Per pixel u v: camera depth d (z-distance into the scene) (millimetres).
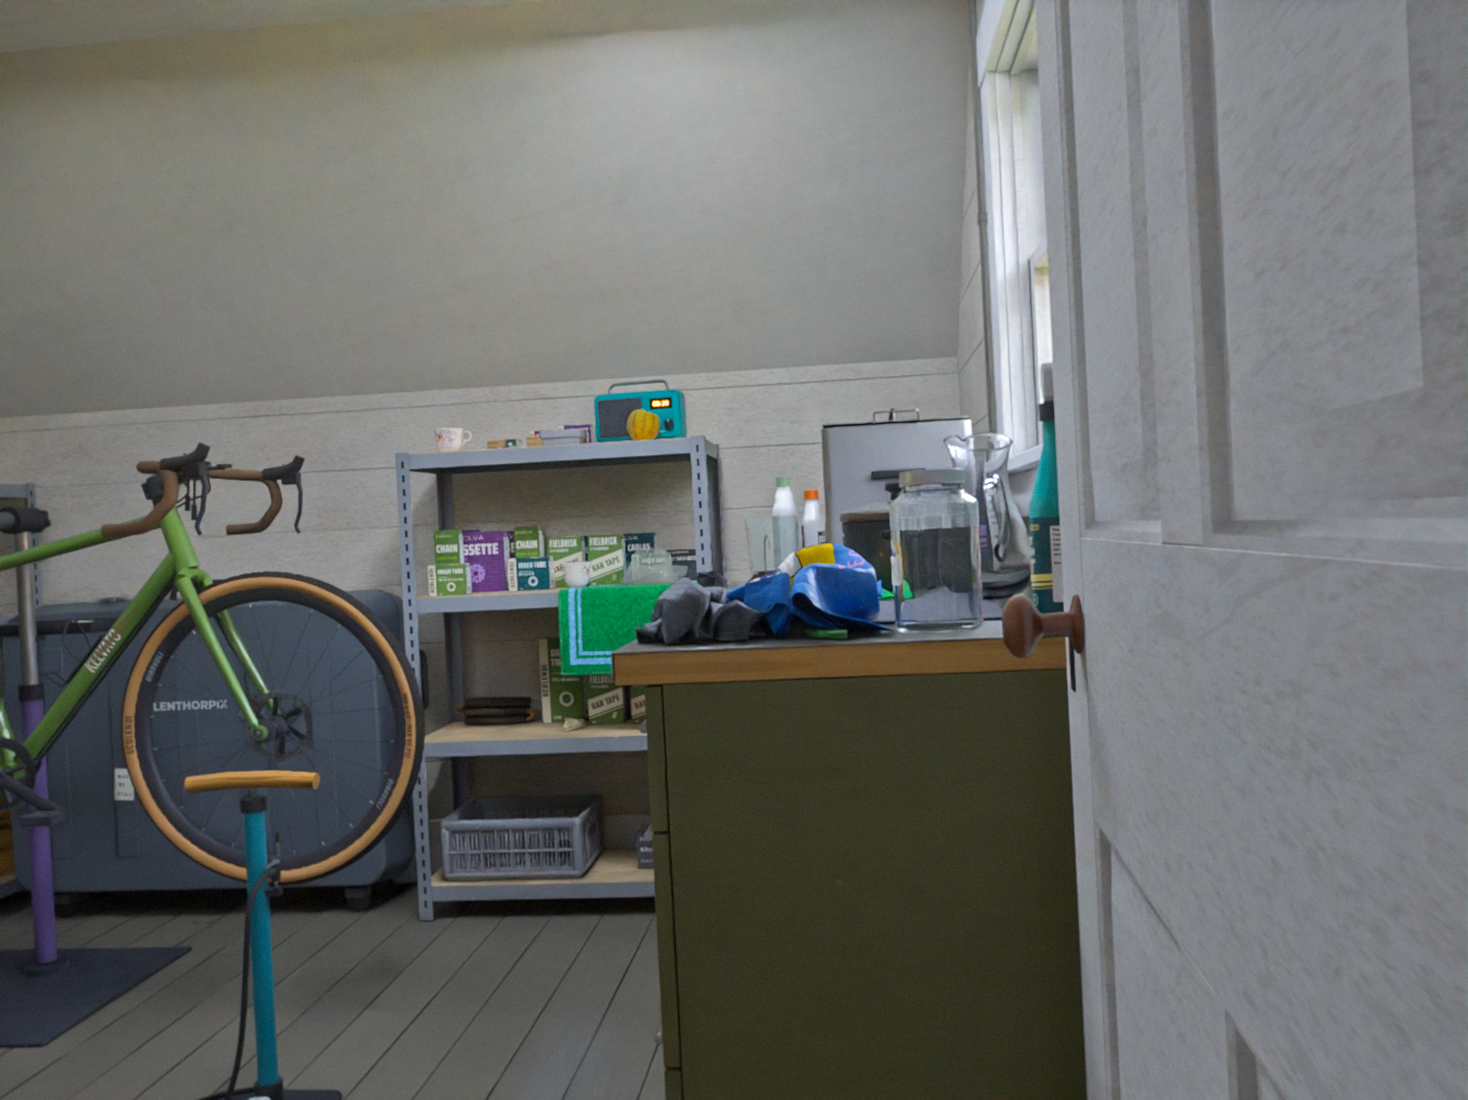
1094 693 909
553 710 3554
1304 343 427
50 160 3202
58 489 3846
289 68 2997
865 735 1212
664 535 3654
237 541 3789
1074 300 932
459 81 3006
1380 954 378
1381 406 365
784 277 3383
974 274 3026
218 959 3106
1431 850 337
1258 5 459
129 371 3708
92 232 3356
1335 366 399
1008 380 2472
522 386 3691
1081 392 931
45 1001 2837
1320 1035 438
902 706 1208
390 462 3736
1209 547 560
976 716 1201
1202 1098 626
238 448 3785
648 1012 2620
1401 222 343
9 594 3868
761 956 1226
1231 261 510
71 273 3457
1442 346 326
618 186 3199
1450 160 319
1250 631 500
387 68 2989
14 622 3485
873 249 3309
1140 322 701
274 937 3262
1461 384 320
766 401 3617
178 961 3106
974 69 2643
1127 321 733
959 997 1206
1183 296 584
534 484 3692
